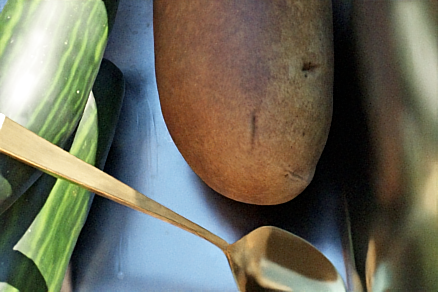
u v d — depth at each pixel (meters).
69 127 0.386
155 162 0.442
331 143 0.444
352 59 0.408
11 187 0.368
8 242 0.390
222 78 0.387
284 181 0.392
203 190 0.437
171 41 0.404
